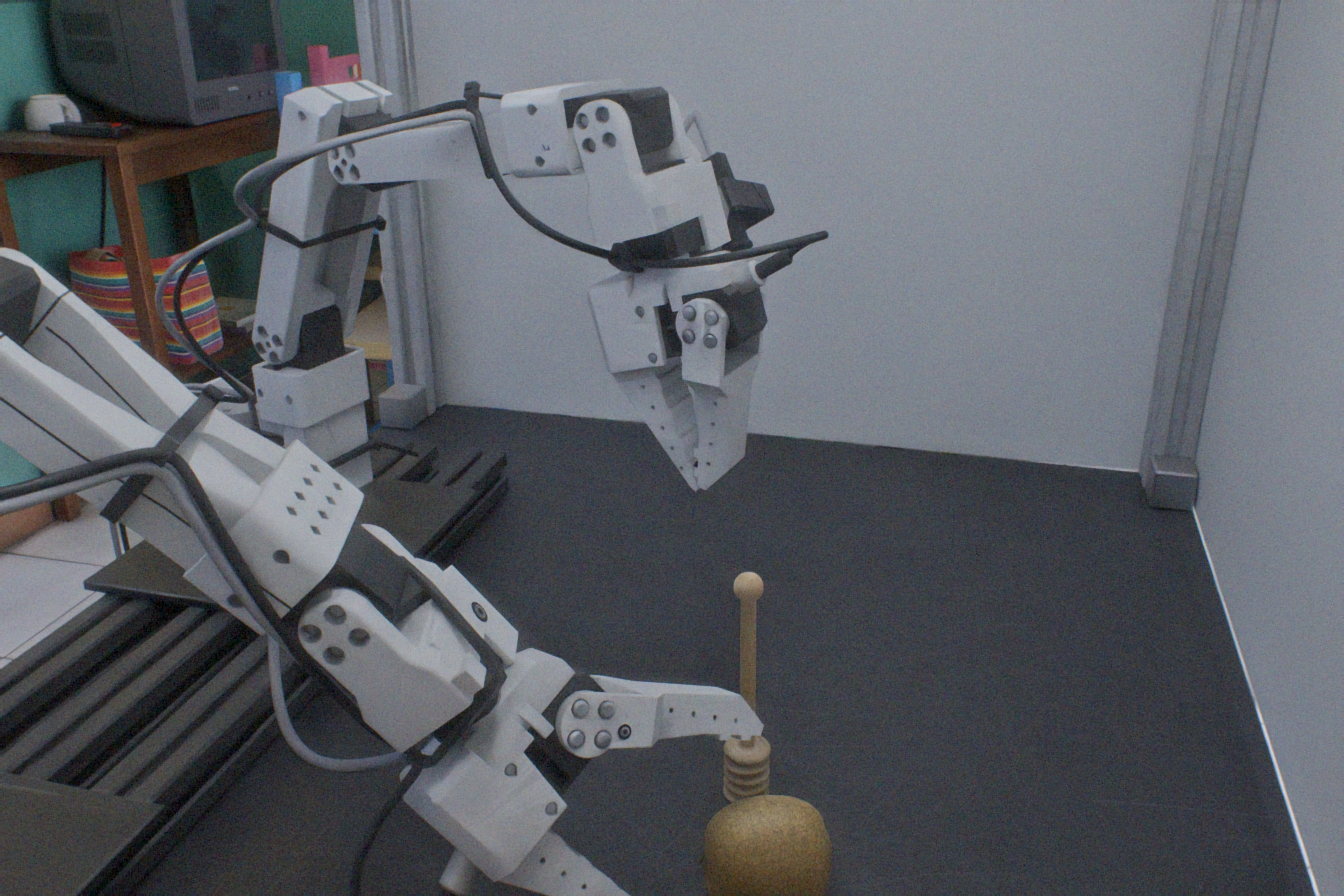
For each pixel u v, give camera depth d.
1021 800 0.502
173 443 0.313
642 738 0.389
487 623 0.392
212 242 0.554
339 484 0.366
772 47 0.775
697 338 0.463
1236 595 0.626
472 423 0.911
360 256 0.589
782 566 0.695
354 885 0.358
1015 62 0.738
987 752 0.532
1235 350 0.687
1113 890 0.454
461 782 0.360
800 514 0.759
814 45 0.767
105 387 0.344
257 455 0.351
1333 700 0.455
